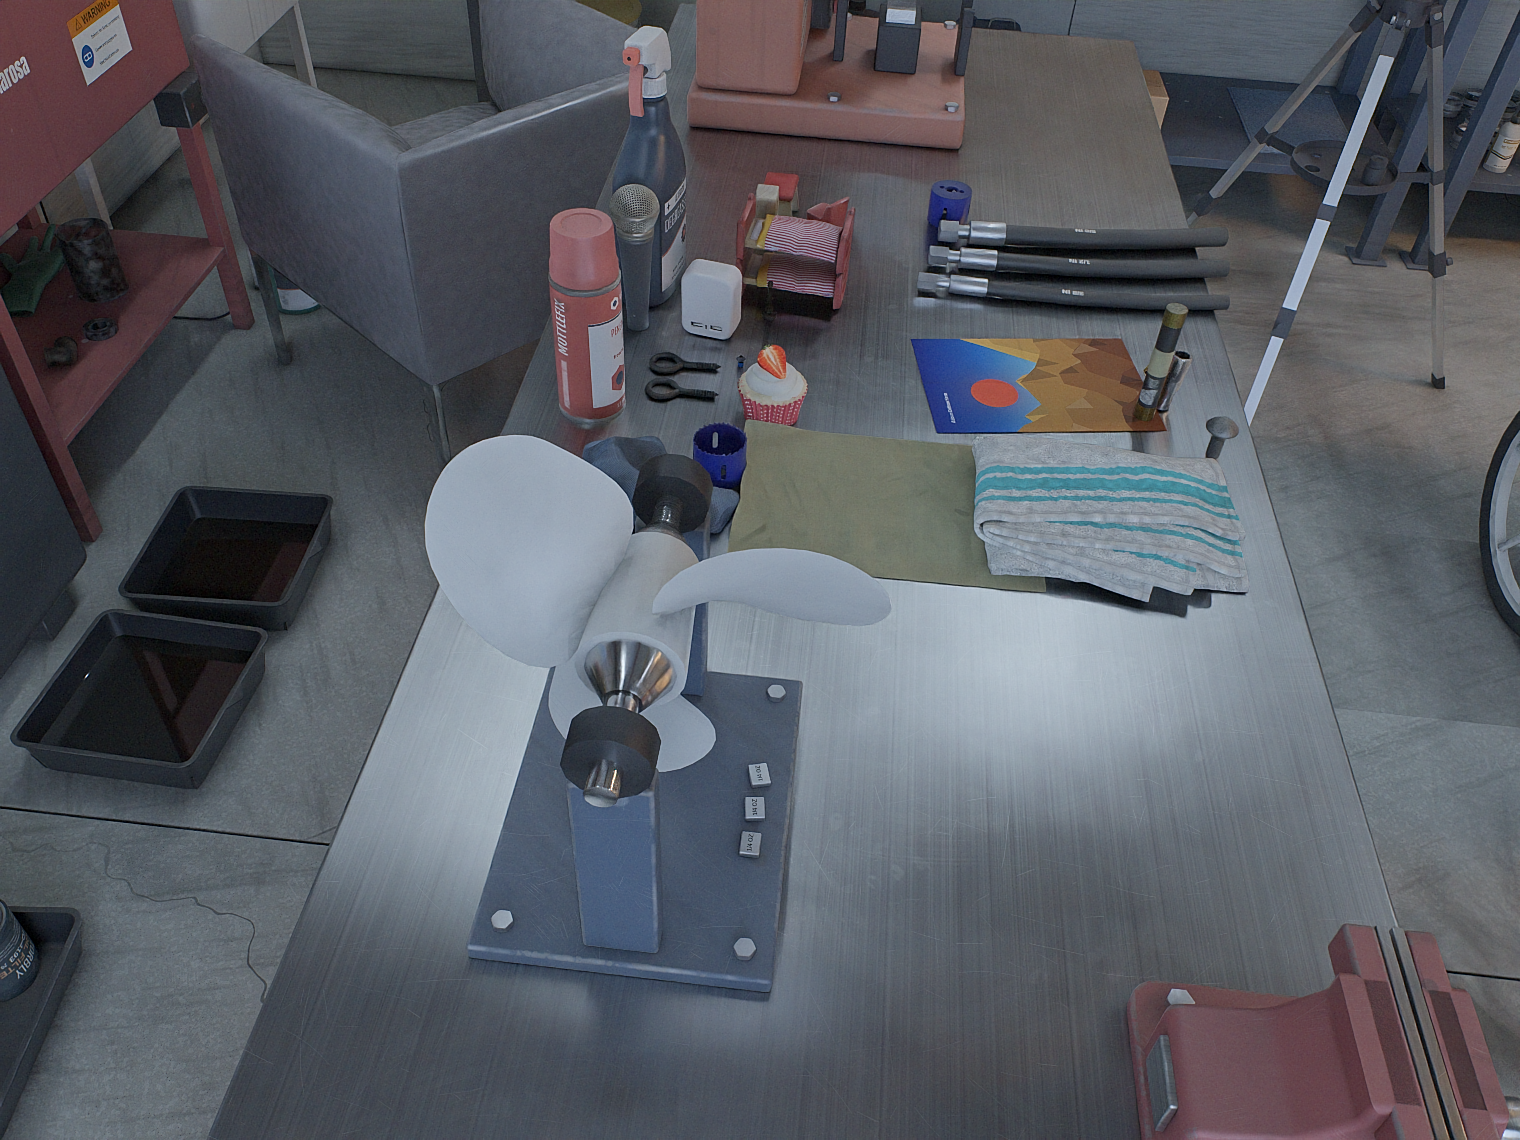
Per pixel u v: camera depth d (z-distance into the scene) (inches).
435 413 92.34
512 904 32.59
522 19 100.39
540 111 84.58
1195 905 34.15
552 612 28.97
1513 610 92.39
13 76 78.43
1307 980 32.66
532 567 28.66
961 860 34.86
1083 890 34.33
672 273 54.65
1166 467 45.89
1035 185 64.76
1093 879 34.60
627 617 27.91
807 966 32.33
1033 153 67.48
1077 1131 29.56
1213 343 54.62
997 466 45.22
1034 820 35.95
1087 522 43.82
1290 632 41.93
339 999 31.12
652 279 53.62
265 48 155.37
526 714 37.94
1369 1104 25.44
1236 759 37.89
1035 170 66.01
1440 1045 26.30
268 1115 29.00
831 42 72.41
